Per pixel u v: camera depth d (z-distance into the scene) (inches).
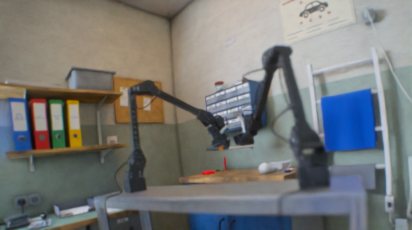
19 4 50.81
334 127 50.89
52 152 49.83
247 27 65.64
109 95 62.06
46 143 47.65
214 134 56.33
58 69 57.92
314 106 53.25
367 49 46.57
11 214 48.99
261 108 44.66
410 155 44.24
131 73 77.04
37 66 53.83
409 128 43.75
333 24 50.03
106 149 64.57
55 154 55.65
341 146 50.27
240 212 27.77
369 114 45.63
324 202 23.72
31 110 46.70
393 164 46.64
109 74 61.03
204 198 29.56
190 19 81.39
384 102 43.66
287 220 45.02
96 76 58.08
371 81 47.26
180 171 93.51
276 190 29.22
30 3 52.48
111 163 71.43
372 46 45.78
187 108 51.53
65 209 58.08
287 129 61.96
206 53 77.69
